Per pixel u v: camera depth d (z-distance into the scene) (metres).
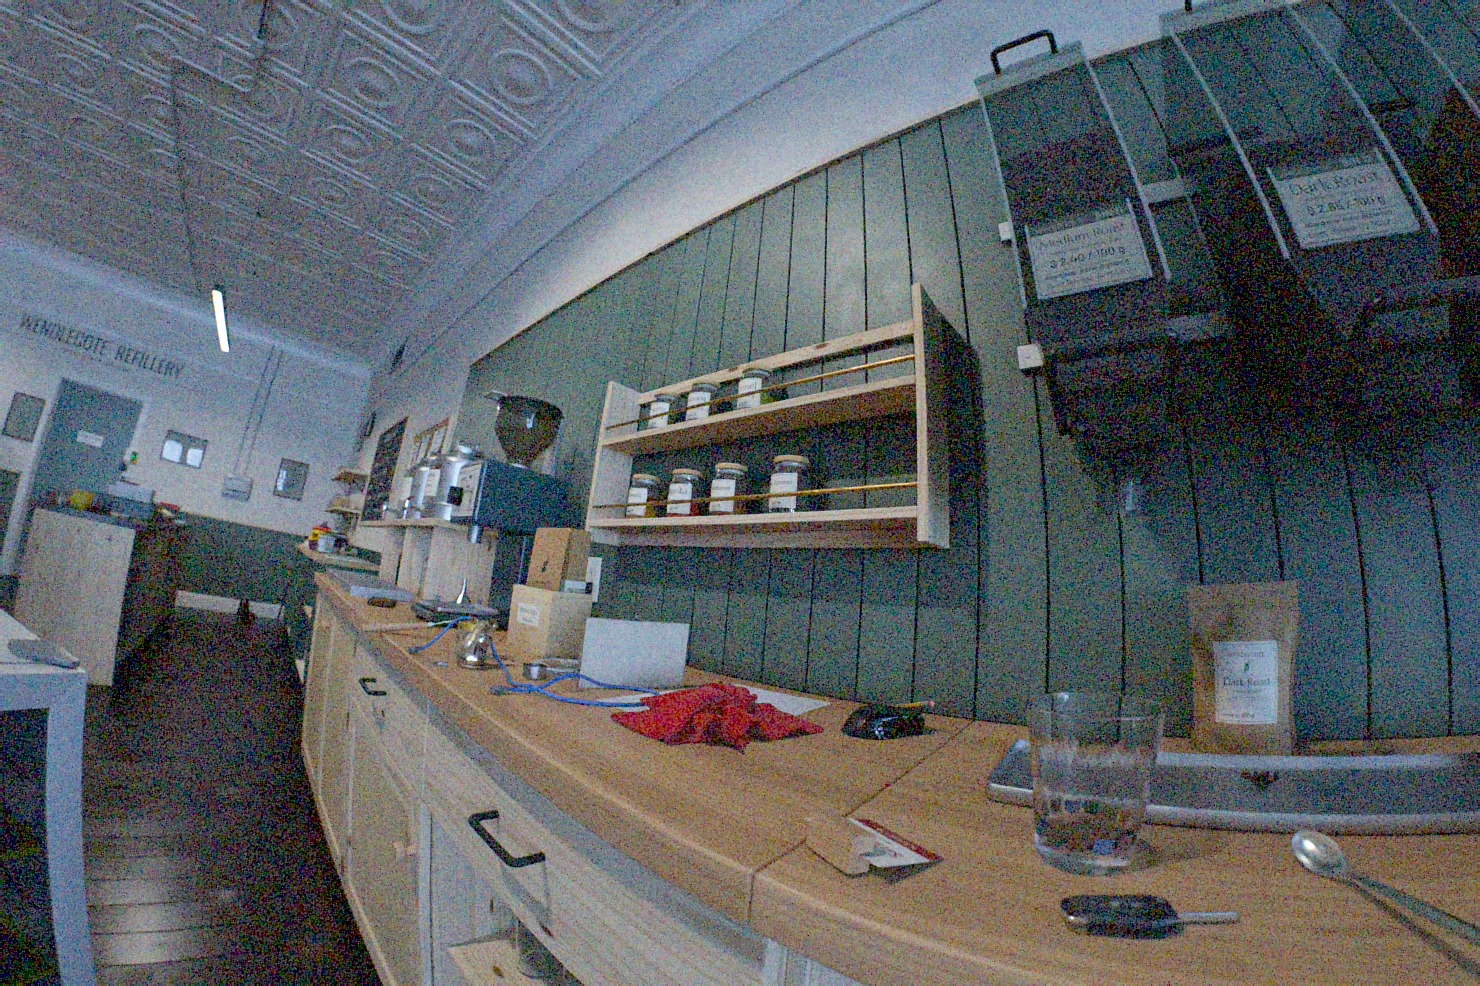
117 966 0.409
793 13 1.502
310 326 4.468
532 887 0.407
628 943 0.317
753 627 0.908
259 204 2.606
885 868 0.253
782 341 1.048
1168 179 0.614
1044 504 0.652
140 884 0.637
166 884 0.686
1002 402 0.725
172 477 3.642
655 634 0.760
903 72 1.081
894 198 0.954
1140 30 0.704
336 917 0.864
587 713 0.551
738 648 0.916
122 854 0.687
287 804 1.287
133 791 0.943
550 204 2.466
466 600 1.391
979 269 0.799
